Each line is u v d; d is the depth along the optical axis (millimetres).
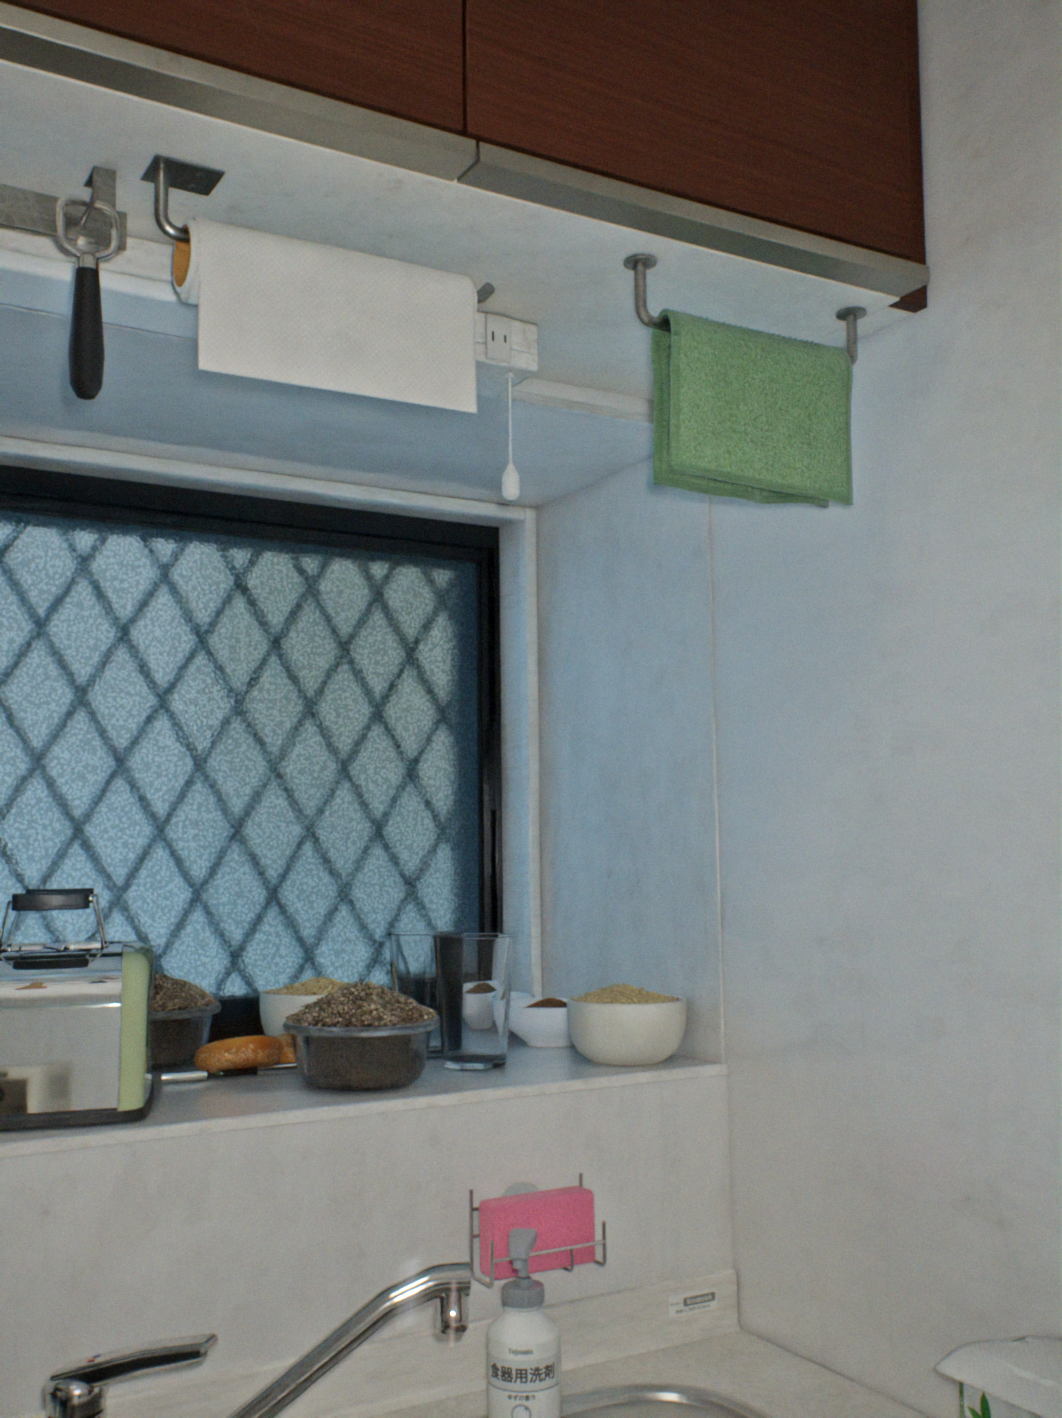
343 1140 1248
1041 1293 1117
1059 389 1139
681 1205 1422
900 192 1230
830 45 1204
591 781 1714
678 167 1106
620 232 1101
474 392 1076
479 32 1023
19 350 1272
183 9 909
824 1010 1343
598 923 1686
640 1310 1375
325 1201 1234
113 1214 1144
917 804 1251
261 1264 1200
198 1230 1176
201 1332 1170
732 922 1470
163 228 988
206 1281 1176
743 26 1155
